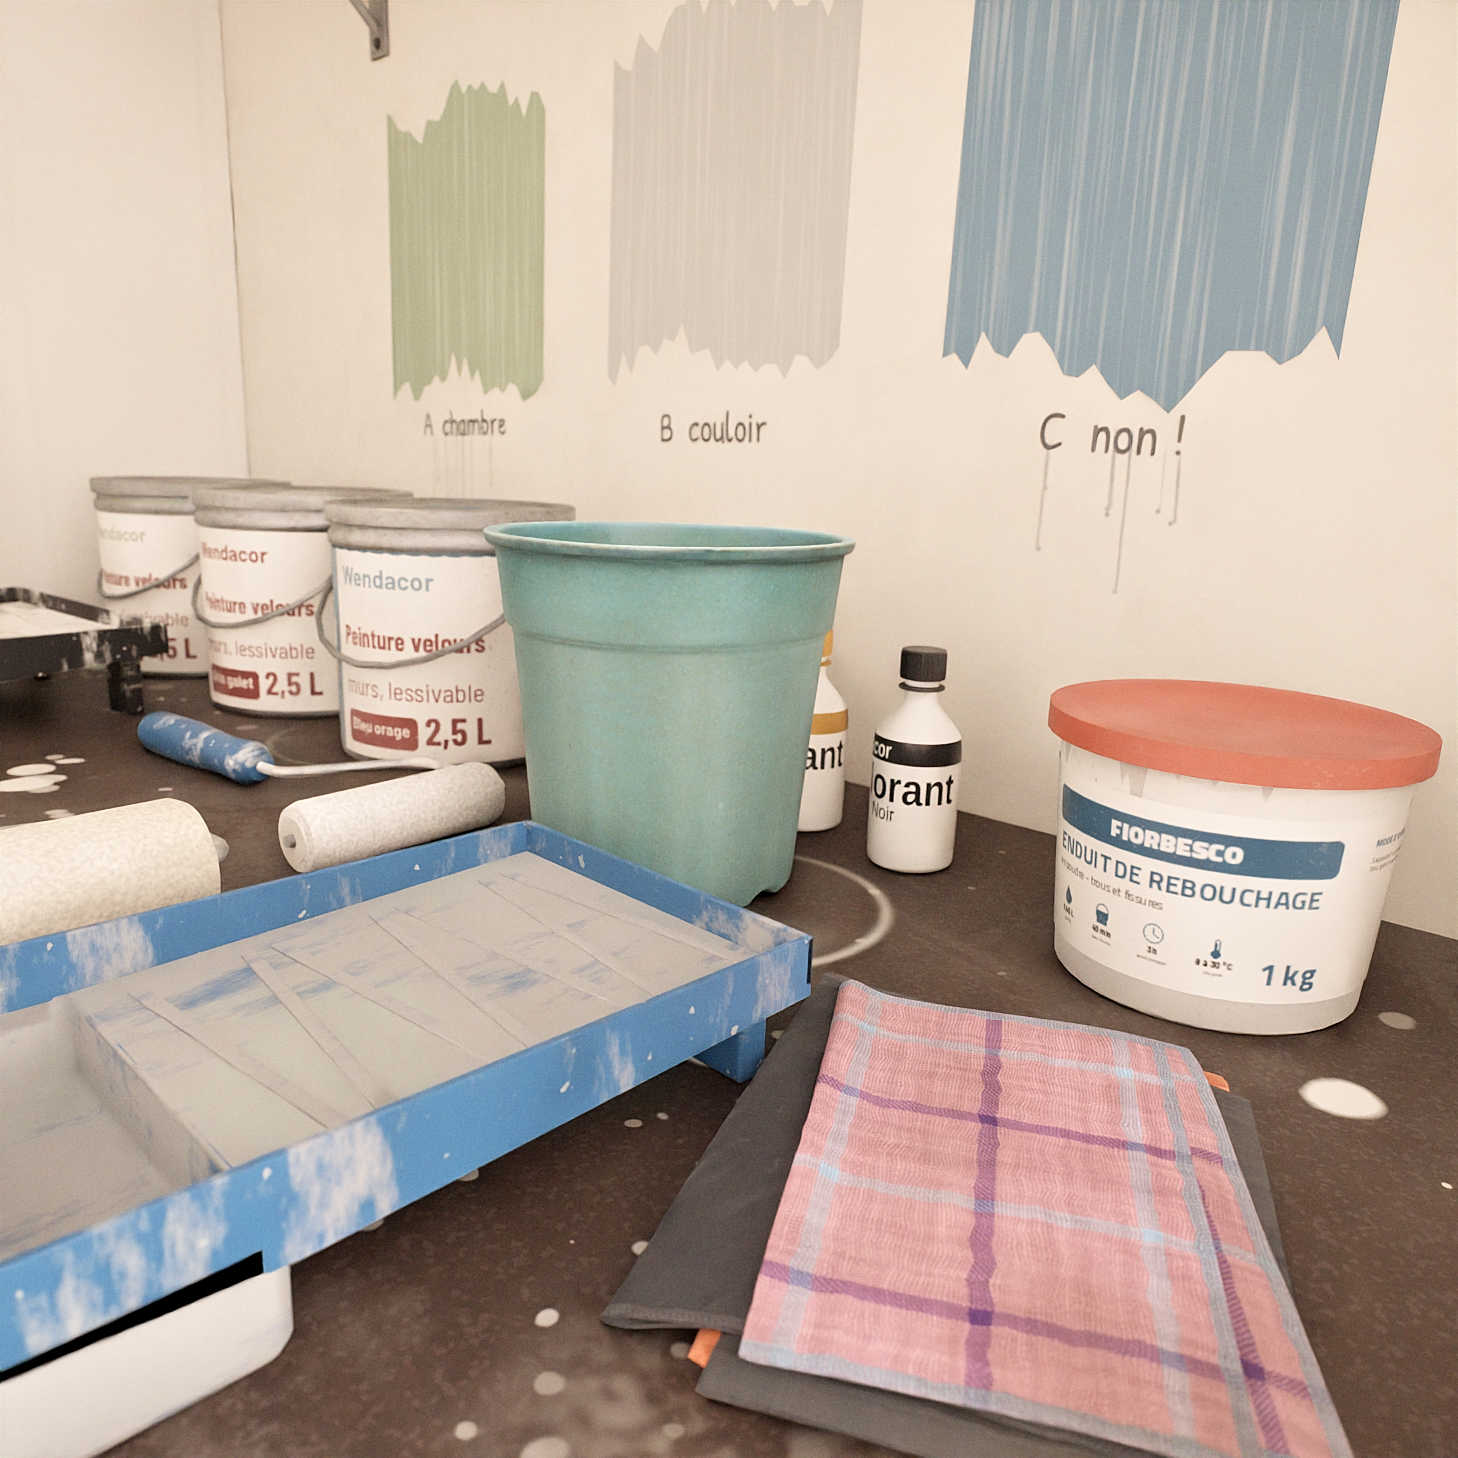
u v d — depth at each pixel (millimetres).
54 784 648
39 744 729
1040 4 563
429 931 386
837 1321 247
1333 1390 251
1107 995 429
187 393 1112
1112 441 573
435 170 896
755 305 708
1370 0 472
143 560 912
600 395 812
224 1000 340
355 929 387
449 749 692
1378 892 403
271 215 1069
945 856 555
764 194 691
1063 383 585
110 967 351
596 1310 267
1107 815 415
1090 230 563
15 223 983
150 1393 228
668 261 750
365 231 972
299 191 1031
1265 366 520
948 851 556
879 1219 280
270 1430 232
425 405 953
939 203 616
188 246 1088
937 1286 258
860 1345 241
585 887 422
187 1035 321
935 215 618
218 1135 277
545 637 468
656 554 433
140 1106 306
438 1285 274
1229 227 521
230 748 647
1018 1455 221
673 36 719
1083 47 552
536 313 843
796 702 491
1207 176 524
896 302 642
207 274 1106
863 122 639
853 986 393
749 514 737
